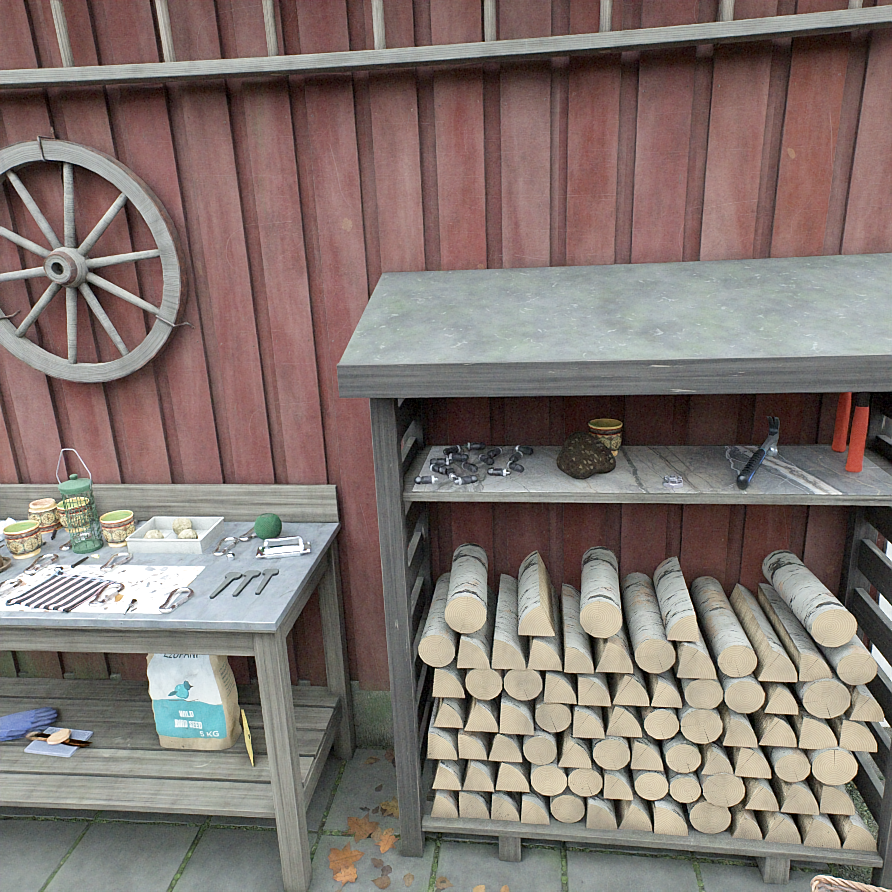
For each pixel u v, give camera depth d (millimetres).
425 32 1862
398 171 1951
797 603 1854
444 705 1979
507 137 1894
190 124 1980
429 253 2025
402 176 1953
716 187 1872
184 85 1952
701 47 1801
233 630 1740
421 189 1960
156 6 1835
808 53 1763
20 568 2058
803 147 1823
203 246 2076
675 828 1991
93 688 2486
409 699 1933
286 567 1988
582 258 1962
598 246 1948
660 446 2045
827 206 1856
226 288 2105
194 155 2003
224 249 2071
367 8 1844
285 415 2203
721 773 1928
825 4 1731
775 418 1864
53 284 2103
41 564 2044
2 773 2146
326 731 2241
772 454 1923
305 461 2242
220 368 2202
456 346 1612
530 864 2056
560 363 1508
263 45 1899
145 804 1983
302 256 2051
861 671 1790
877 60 1753
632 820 2009
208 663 2101
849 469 1789
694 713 1879
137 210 2087
